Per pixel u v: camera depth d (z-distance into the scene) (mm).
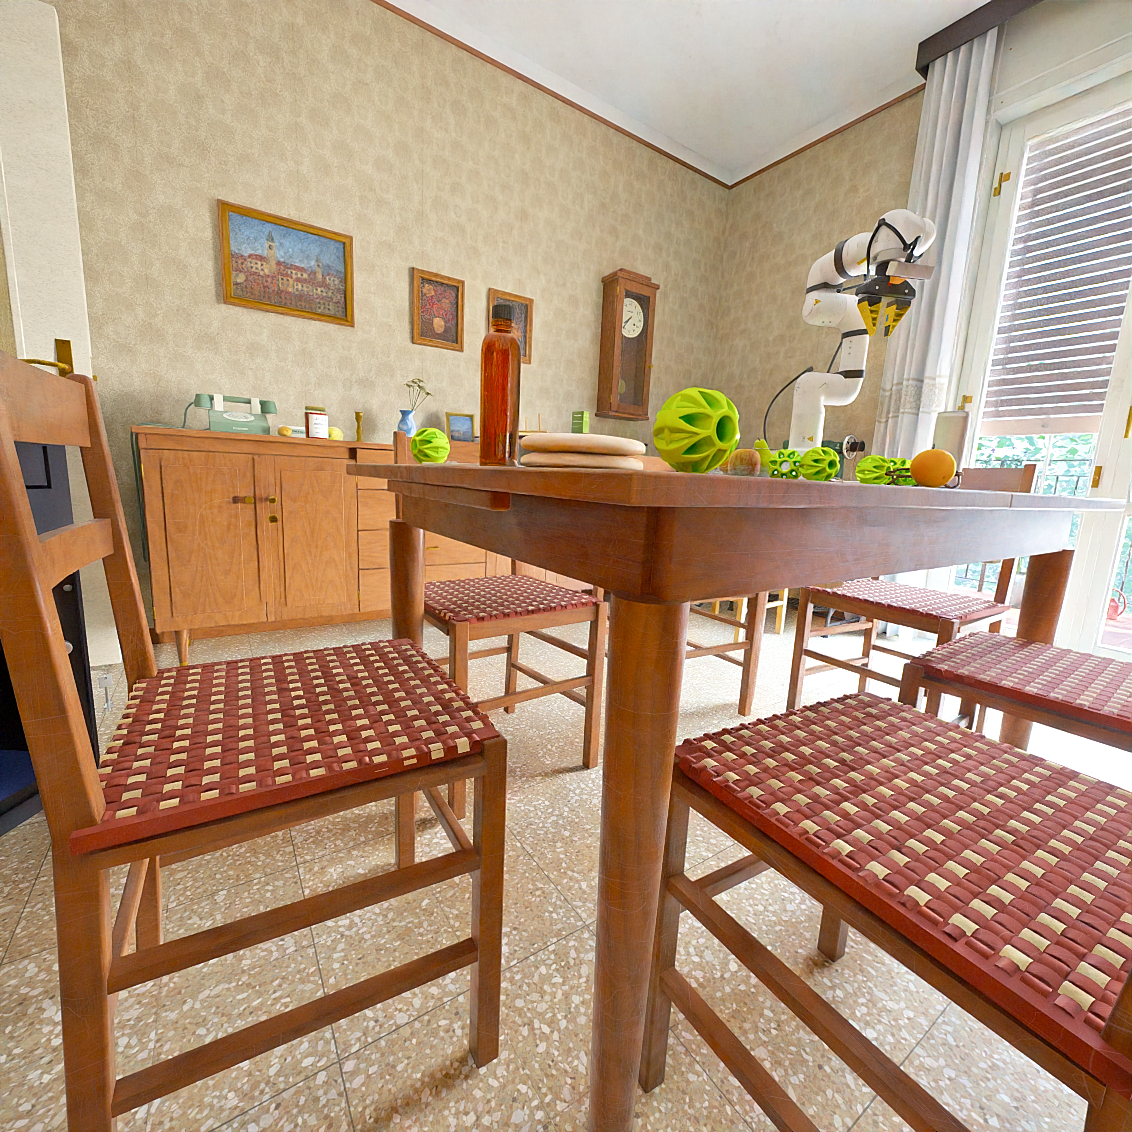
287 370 2257
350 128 2241
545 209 2796
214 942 497
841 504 481
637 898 491
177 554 1764
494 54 2520
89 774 427
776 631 2731
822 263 1305
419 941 852
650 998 634
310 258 2229
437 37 2370
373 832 1101
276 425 2268
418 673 781
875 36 2392
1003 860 438
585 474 379
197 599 1816
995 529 869
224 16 1958
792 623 2948
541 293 2863
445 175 2486
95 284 1883
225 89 1994
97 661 1882
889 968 843
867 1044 433
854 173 2835
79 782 421
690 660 2256
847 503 486
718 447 429
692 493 368
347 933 860
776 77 2659
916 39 2398
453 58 2422
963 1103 660
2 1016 709
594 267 3022
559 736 1544
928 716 714
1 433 369
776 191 3219
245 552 1876
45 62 1581
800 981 485
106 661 1896
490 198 2623
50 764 410
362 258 2348
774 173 3224
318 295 2269
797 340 3159
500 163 2622
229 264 2073
